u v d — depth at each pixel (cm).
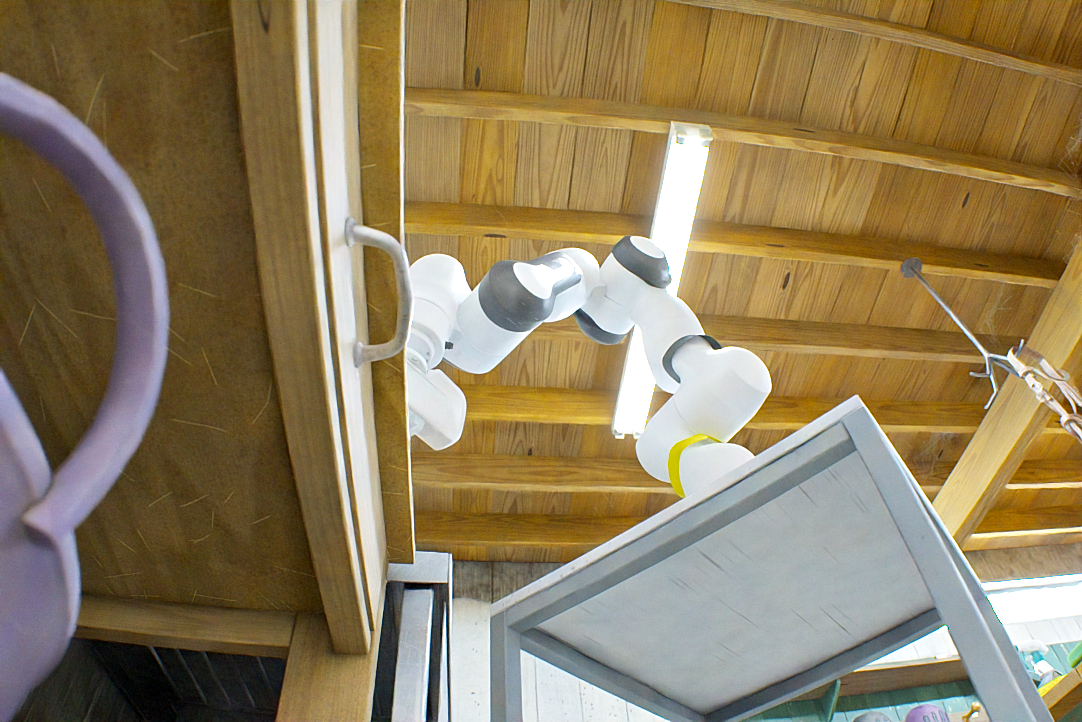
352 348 53.0
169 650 100.0
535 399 281.5
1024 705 36.5
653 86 215.2
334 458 50.3
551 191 236.3
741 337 259.6
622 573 68.7
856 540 72.3
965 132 226.7
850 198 242.4
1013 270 247.6
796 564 74.1
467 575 350.6
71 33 34.3
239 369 50.0
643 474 309.4
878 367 292.9
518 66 209.3
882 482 53.7
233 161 40.3
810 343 261.5
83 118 37.5
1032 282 246.7
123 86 36.6
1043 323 255.2
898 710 300.8
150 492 57.7
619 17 201.2
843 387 298.8
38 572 19.5
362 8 44.8
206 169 40.4
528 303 89.4
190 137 39.0
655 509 340.8
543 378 286.2
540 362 281.1
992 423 285.1
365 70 47.6
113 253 20.3
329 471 51.1
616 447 312.8
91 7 33.6
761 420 284.4
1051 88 215.9
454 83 211.4
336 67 40.1
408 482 73.6
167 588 66.7
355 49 45.2
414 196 234.4
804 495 66.8
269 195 37.5
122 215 19.4
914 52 208.9
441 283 92.6
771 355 285.4
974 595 78.3
